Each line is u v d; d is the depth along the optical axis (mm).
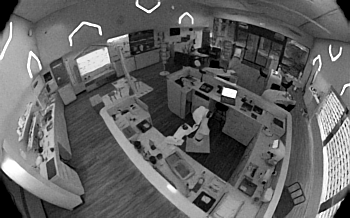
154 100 3985
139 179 2031
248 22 6258
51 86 3070
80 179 1761
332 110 1457
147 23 4989
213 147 2633
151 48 6226
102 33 3702
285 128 1682
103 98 4096
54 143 1474
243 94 2528
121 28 4209
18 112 773
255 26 6051
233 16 6748
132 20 4352
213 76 2883
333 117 1371
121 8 3628
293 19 2652
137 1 3904
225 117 3105
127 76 2011
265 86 4989
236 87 2564
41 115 1826
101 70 4796
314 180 1152
